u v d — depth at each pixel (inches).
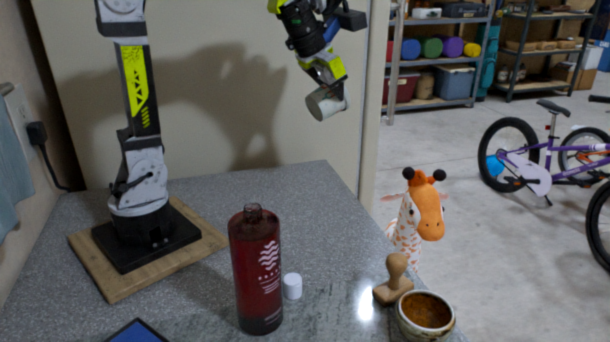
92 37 31.27
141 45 21.34
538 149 93.56
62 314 22.06
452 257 81.33
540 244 85.19
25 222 27.57
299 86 38.07
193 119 36.50
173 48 33.34
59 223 29.97
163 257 25.51
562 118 157.49
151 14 31.76
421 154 126.70
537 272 77.31
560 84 181.55
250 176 36.81
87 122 33.95
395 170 116.59
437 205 52.86
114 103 33.90
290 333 20.82
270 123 38.89
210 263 25.90
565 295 71.85
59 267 25.55
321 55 26.91
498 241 86.13
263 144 39.67
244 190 34.47
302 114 39.46
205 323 21.41
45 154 30.41
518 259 80.77
